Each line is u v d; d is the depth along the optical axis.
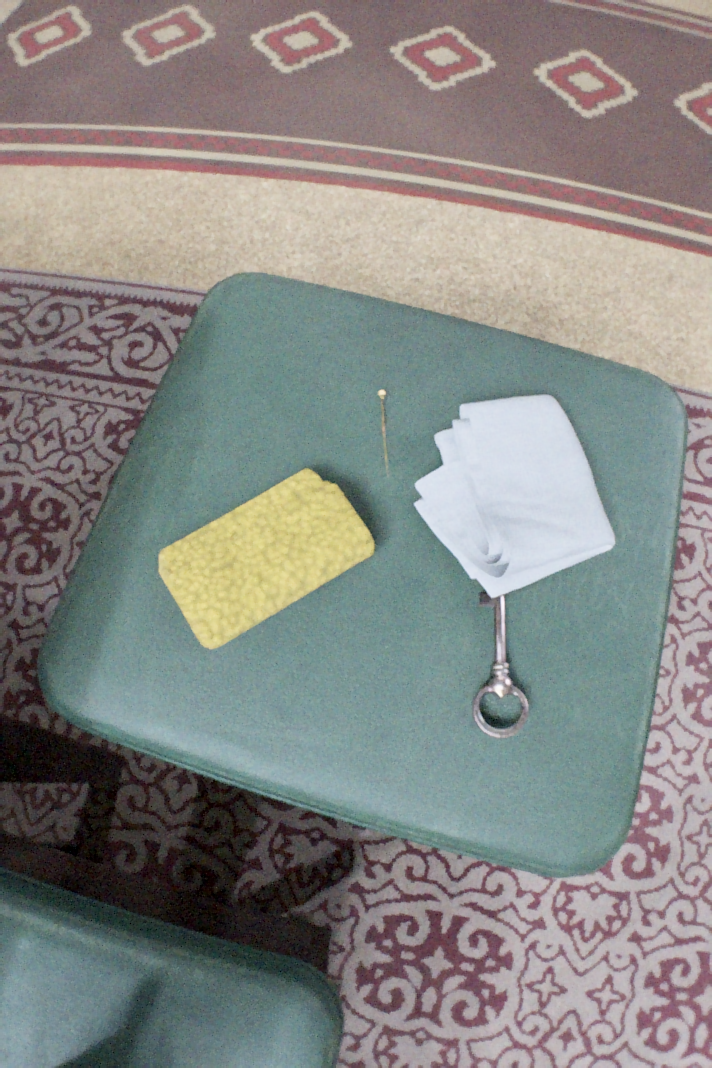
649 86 1.218
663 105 1.193
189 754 0.360
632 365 0.952
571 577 0.388
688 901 0.685
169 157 1.111
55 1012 0.301
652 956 0.664
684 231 1.055
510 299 0.993
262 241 1.035
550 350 0.452
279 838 0.717
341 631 0.375
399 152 1.111
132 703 0.365
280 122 1.144
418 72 1.208
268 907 0.690
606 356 0.957
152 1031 0.300
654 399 0.438
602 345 0.964
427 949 0.674
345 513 0.372
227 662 0.370
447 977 0.662
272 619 0.378
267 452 0.415
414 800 0.347
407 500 0.403
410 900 0.693
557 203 1.069
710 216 1.072
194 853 0.710
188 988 0.311
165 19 1.300
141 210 1.066
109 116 1.163
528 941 0.675
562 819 0.342
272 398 0.430
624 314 0.987
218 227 1.048
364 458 0.413
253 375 0.437
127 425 0.904
